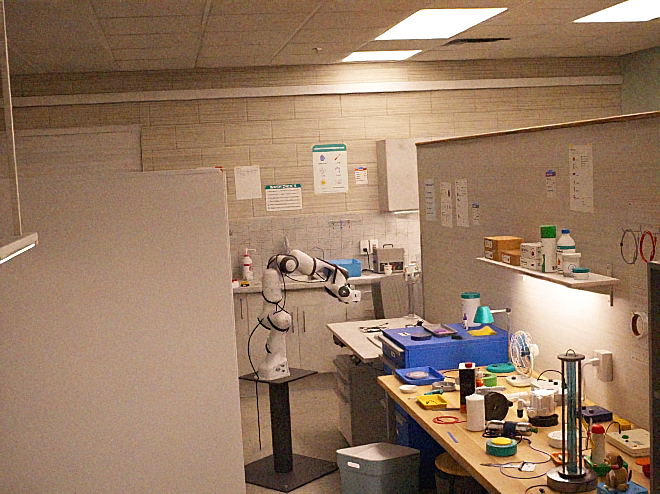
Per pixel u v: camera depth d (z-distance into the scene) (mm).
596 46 7318
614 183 3452
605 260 3568
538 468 2991
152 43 5872
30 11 4520
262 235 7619
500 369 4354
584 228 3731
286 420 5271
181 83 7399
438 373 4306
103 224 2600
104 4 4460
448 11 5293
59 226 2579
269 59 7117
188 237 2645
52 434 2624
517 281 4503
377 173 7765
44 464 2627
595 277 3522
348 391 5638
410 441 4499
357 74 7661
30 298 2581
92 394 2635
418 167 6121
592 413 3479
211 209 2650
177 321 2660
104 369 2635
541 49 7323
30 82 7180
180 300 2657
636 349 3323
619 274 3463
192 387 2684
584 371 3820
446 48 6966
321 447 5773
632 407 3428
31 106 7200
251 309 7074
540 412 3446
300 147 7624
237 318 7060
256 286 7061
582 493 2745
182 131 7433
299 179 7645
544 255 3737
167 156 7427
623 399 3495
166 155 7425
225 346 2691
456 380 4027
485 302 4988
